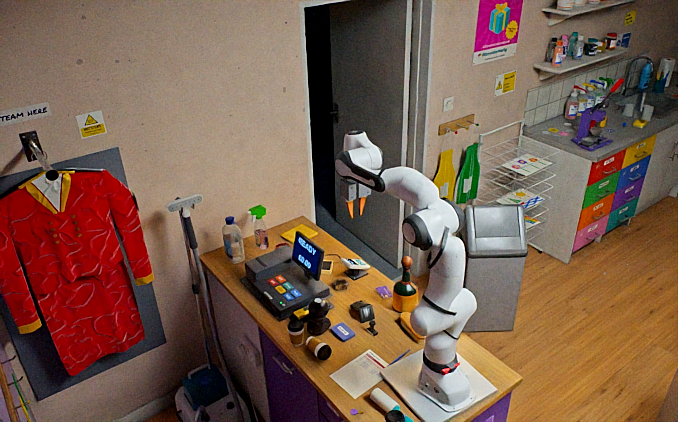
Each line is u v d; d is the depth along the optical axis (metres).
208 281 2.925
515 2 3.543
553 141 3.964
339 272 2.702
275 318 2.426
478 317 3.529
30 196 2.098
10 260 2.146
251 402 2.848
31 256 2.195
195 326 3.024
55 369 2.604
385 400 1.980
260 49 2.598
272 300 2.451
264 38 2.588
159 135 2.467
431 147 3.618
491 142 3.996
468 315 1.918
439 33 3.254
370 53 3.659
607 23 4.292
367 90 3.815
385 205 4.062
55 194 2.148
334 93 4.186
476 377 2.099
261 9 2.521
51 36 2.061
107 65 2.219
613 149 3.831
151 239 2.650
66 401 2.723
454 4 3.233
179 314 2.927
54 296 2.355
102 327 2.567
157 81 2.366
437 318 1.838
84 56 2.156
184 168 2.606
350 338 2.307
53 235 2.197
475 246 3.271
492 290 3.420
